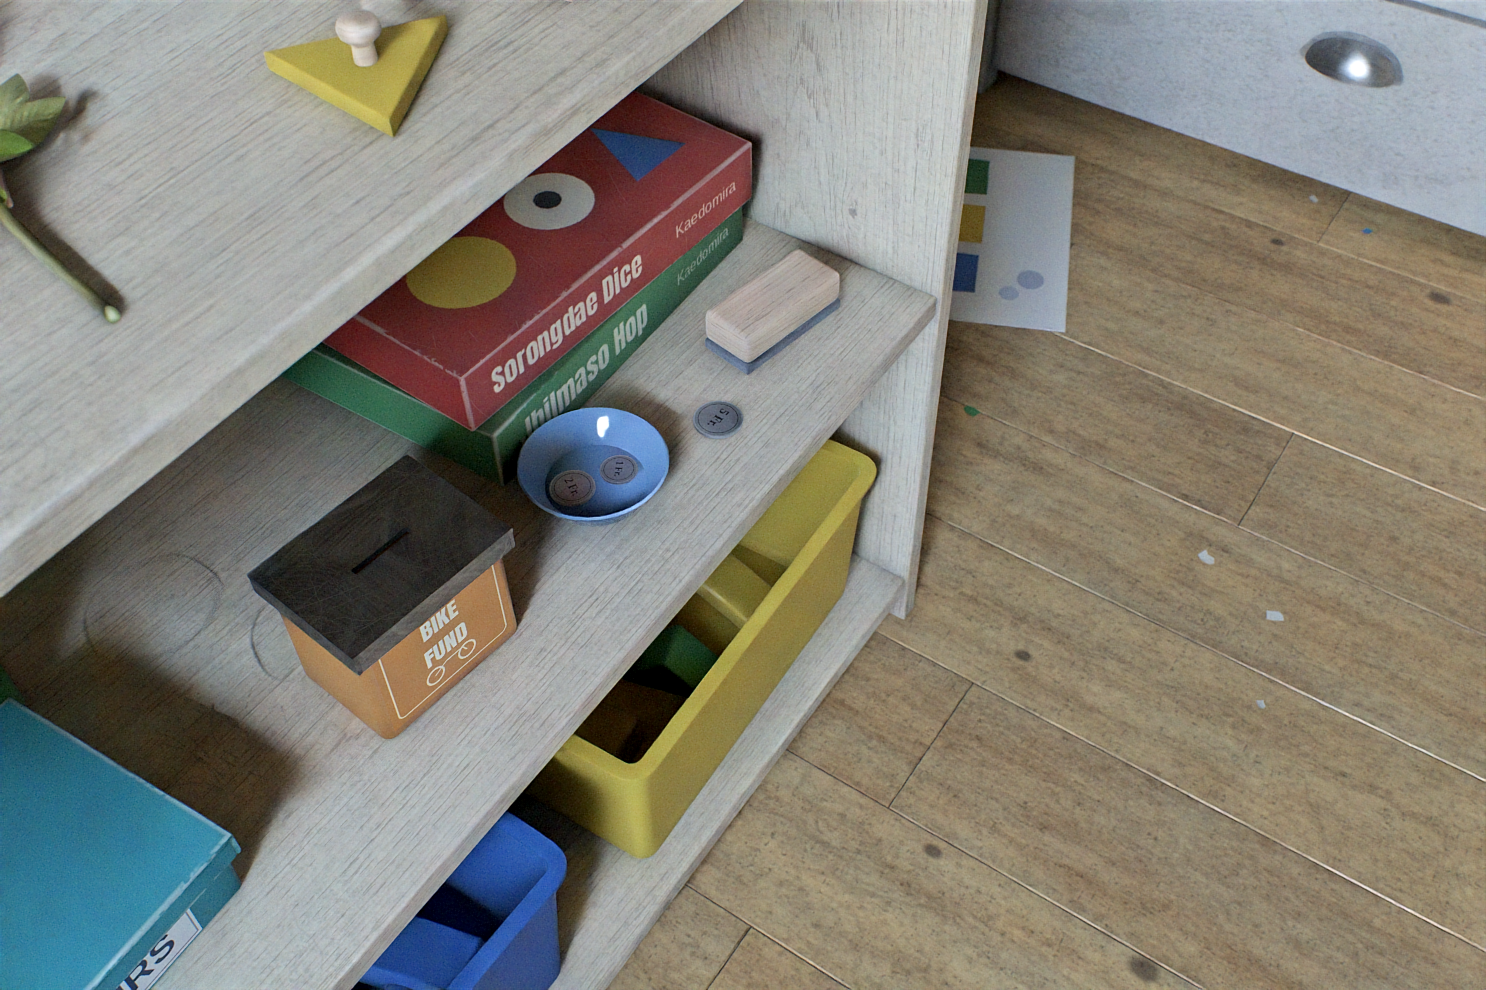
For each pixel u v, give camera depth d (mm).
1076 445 1408
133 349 462
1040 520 1348
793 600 1089
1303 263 1577
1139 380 1465
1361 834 1140
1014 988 1063
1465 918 1096
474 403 844
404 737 775
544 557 853
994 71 1783
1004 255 1589
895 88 903
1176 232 1613
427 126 538
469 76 558
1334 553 1320
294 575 735
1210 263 1579
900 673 1241
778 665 1134
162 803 698
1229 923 1094
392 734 769
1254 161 1693
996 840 1139
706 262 1001
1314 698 1222
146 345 463
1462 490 1367
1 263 490
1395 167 1553
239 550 859
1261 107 1595
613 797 997
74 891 669
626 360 959
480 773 761
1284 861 1126
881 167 952
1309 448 1403
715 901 1109
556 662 805
